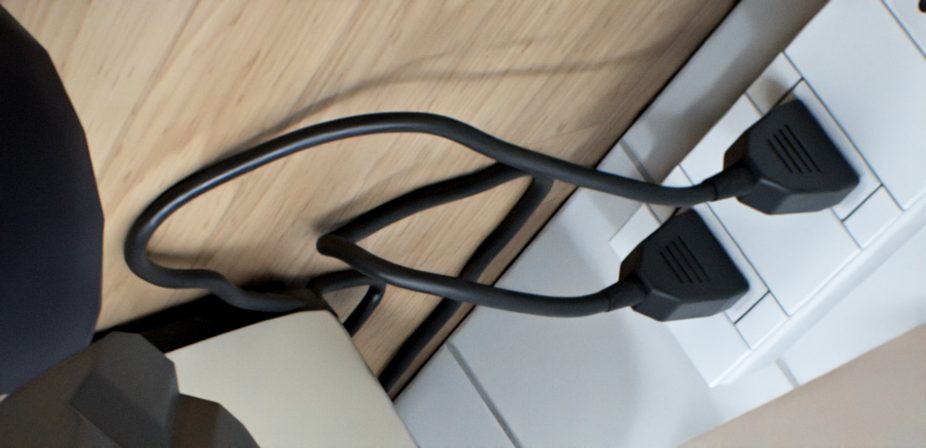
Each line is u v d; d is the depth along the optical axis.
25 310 0.277
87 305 0.292
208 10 0.481
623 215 0.769
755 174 0.619
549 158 0.585
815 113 0.646
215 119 0.540
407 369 0.883
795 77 0.647
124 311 0.627
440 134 0.568
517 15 0.595
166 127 0.526
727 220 0.690
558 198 0.785
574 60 0.657
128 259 0.576
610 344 0.797
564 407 0.829
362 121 0.560
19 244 0.271
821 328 0.715
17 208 0.269
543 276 0.813
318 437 0.645
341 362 0.672
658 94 0.739
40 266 0.276
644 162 0.751
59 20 0.444
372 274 0.627
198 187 0.560
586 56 0.660
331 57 0.547
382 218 0.672
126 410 0.127
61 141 0.281
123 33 0.467
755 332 0.697
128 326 0.641
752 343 0.700
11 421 0.128
